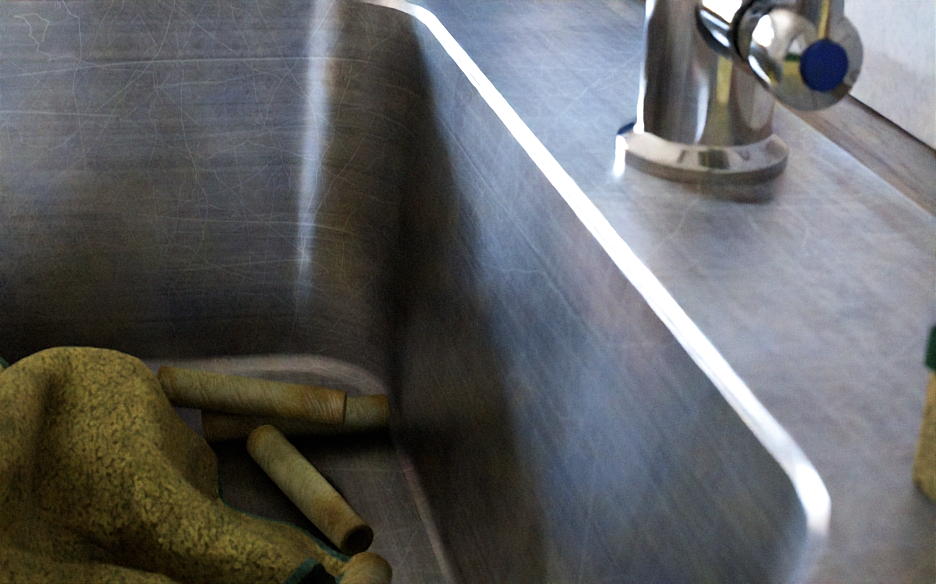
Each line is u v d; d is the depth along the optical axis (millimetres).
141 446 467
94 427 473
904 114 497
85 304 629
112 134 618
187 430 522
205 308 646
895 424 296
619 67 545
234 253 645
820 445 287
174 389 577
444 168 561
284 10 630
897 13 500
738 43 401
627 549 362
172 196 631
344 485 566
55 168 614
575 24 602
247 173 639
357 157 641
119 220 626
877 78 515
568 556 404
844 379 315
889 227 405
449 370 540
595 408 390
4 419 434
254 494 553
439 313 558
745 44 396
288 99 638
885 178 451
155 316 640
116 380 487
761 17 392
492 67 534
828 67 373
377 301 643
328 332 658
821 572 244
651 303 357
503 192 483
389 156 631
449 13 606
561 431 416
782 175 442
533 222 451
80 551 465
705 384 324
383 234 637
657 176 434
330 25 635
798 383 313
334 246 651
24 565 404
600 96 508
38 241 617
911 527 258
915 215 410
